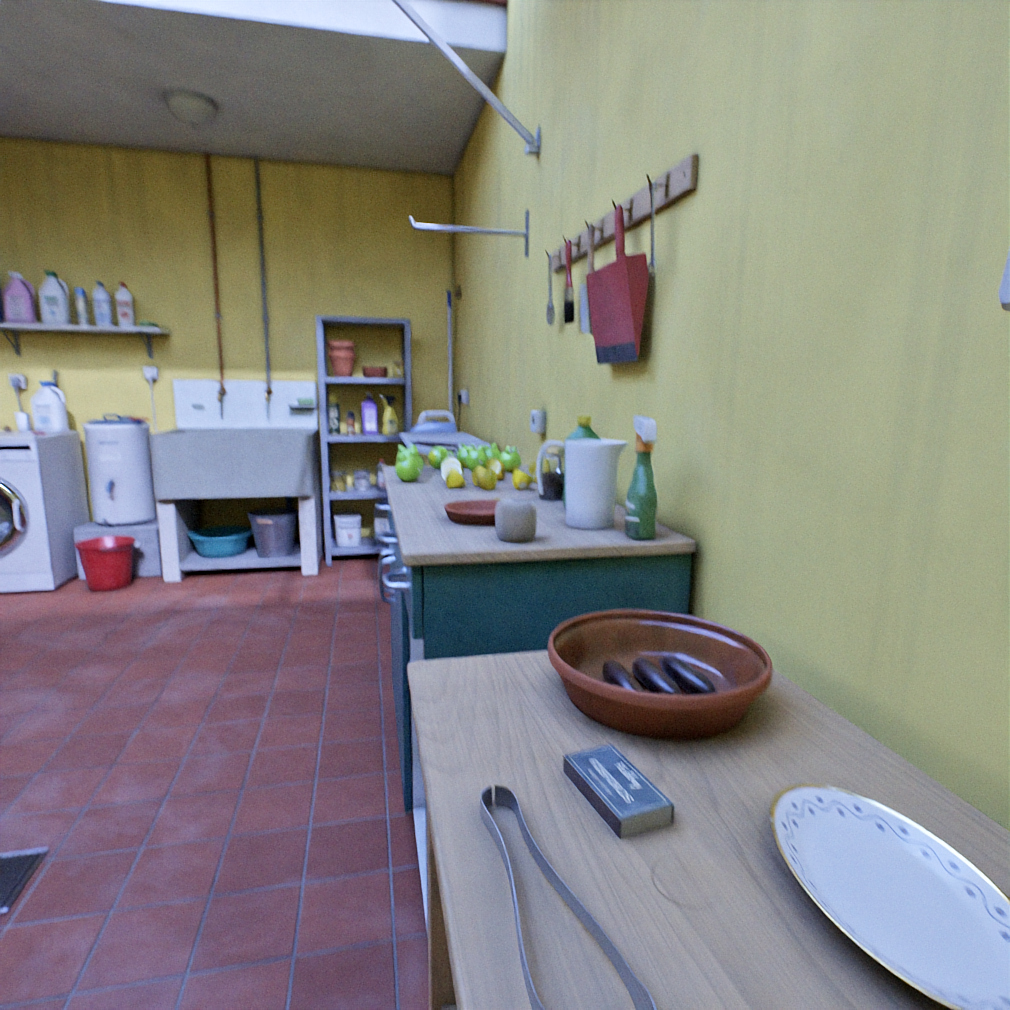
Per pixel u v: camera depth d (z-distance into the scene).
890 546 0.764
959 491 0.673
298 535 4.359
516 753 0.700
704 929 0.474
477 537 1.188
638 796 0.596
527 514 1.140
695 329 1.197
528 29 2.285
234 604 3.354
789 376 0.936
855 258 0.805
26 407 3.872
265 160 3.912
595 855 0.548
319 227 4.044
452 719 0.770
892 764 0.688
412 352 4.306
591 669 0.891
